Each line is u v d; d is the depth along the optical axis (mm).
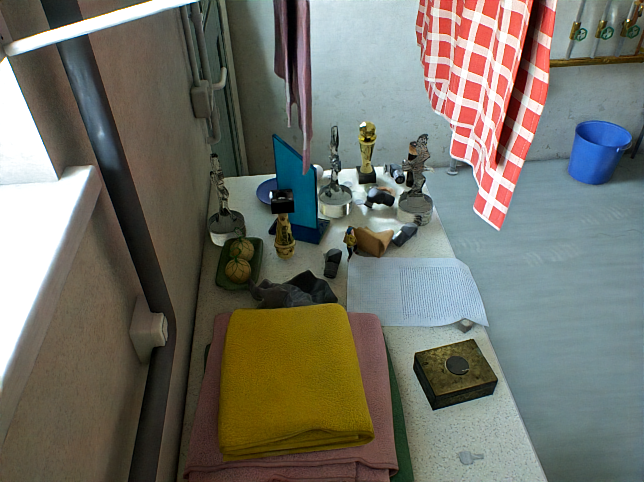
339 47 2573
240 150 2599
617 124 3009
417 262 1247
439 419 943
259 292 1096
